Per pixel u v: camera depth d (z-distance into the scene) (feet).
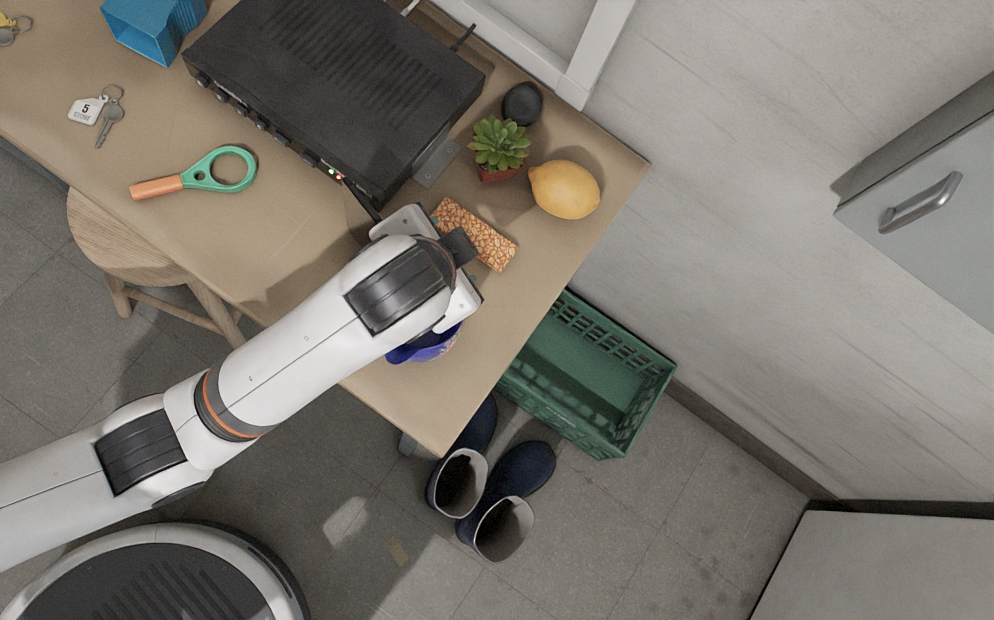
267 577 3.922
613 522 5.208
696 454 5.460
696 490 5.388
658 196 3.431
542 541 5.078
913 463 4.098
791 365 4.014
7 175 5.014
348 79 2.855
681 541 5.267
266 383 1.767
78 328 4.847
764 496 5.479
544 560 5.047
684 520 5.312
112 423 1.948
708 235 3.447
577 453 5.288
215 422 1.870
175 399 1.934
